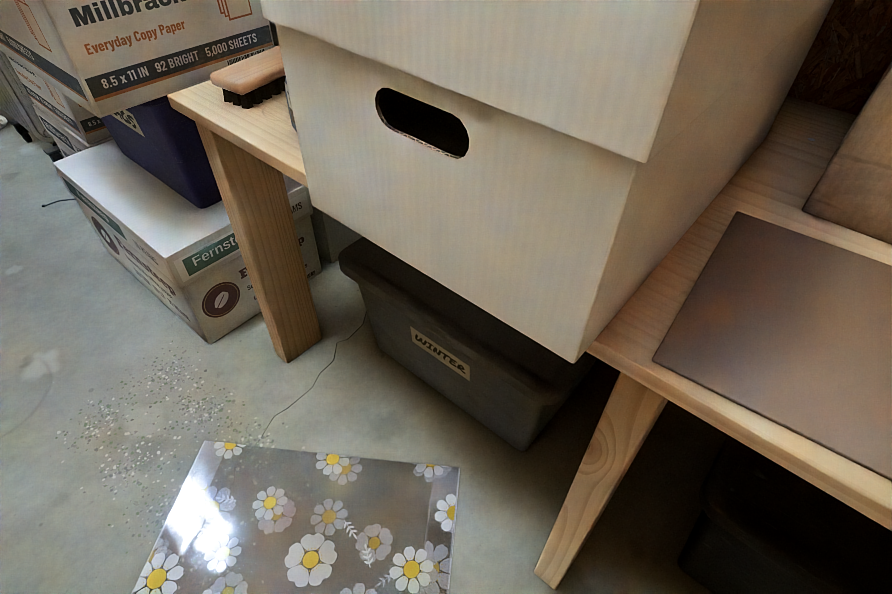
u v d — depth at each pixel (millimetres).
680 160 319
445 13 275
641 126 238
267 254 844
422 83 321
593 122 253
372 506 828
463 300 815
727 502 591
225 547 775
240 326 1090
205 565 761
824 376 367
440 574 757
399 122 540
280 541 788
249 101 643
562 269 328
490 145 311
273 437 910
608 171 268
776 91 500
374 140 382
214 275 976
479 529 806
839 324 403
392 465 878
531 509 830
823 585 535
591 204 286
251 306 1088
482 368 796
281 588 743
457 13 270
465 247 380
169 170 943
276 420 934
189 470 865
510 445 909
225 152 698
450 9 272
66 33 631
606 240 293
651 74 223
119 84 702
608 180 271
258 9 800
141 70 714
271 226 822
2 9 718
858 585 532
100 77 681
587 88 245
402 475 866
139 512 814
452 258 398
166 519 808
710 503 592
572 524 600
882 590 533
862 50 634
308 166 466
